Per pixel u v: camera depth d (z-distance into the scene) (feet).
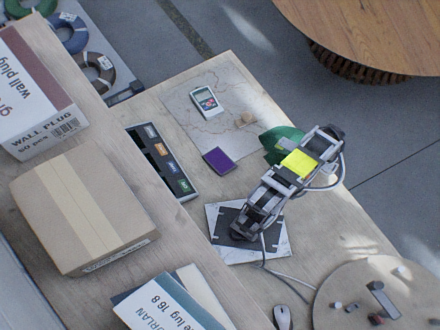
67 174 3.099
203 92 6.533
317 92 9.802
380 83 9.769
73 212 3.044
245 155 6.444
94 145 3.143
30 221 3.032
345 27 7.411
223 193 6.342
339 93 9.796
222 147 6.469
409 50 7.324
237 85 6.664
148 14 10.211
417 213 9.245
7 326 2.387
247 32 10.105
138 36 10.095
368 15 7.459
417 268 5.964
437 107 9.727
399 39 7.366
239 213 5.675
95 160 3.120
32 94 3.152
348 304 5.872
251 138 6.495
